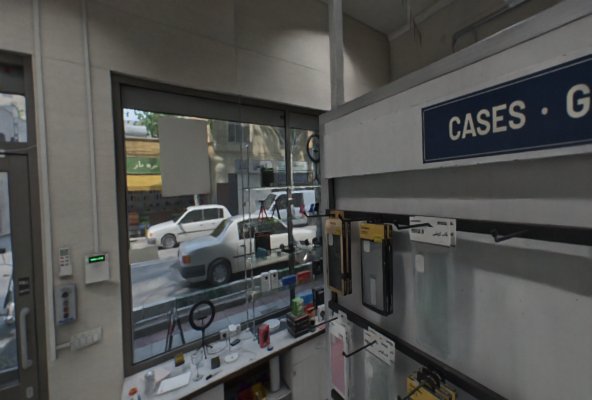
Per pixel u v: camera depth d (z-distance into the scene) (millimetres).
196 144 2523
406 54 4014
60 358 1885
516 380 473
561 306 417
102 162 2022
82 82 1957
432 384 517
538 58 430
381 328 717
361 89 3857
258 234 2749
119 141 2137
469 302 538
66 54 1907
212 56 2533
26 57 1832
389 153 662
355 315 798
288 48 3074
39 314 1867
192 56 2421
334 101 948
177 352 2394
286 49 3057
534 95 409
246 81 2750
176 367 2245
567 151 380
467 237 537
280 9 3007
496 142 456
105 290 2032
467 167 532
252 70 2792
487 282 508
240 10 2709
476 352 530
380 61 4135
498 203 487
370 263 677
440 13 3529
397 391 709
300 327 2631
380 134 685
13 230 1797
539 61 429
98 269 1981
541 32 424
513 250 469
